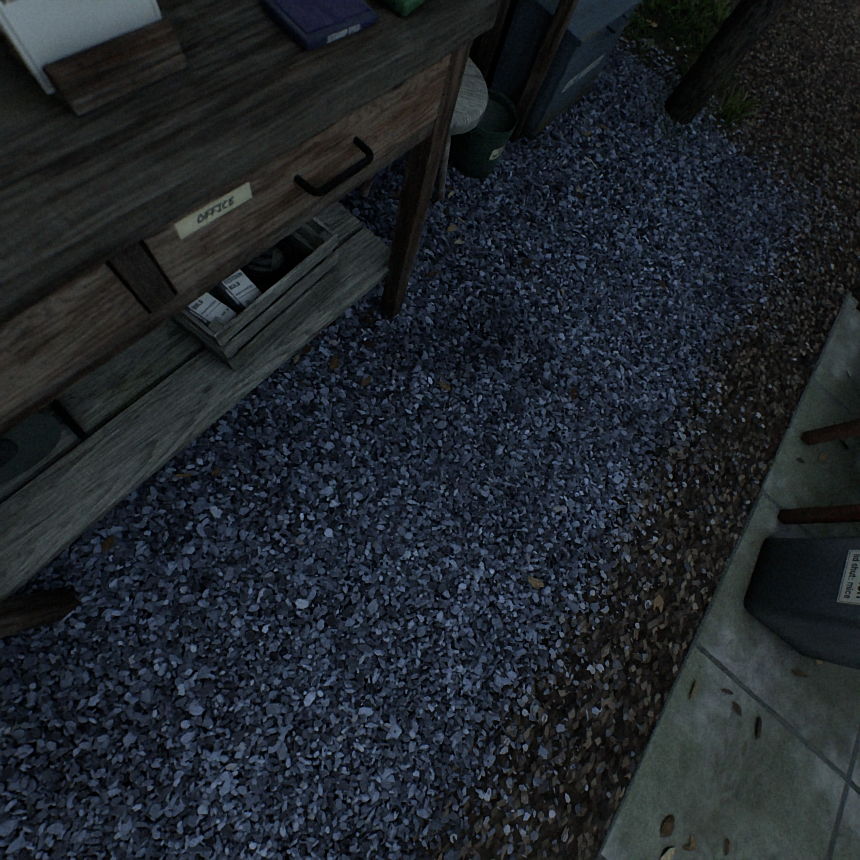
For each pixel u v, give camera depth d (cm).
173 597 97.2
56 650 89.0
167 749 90.7
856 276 197.1
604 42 151.2
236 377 92.4
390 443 119.8
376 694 103.3
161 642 94.3
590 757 109.1
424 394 126.4
